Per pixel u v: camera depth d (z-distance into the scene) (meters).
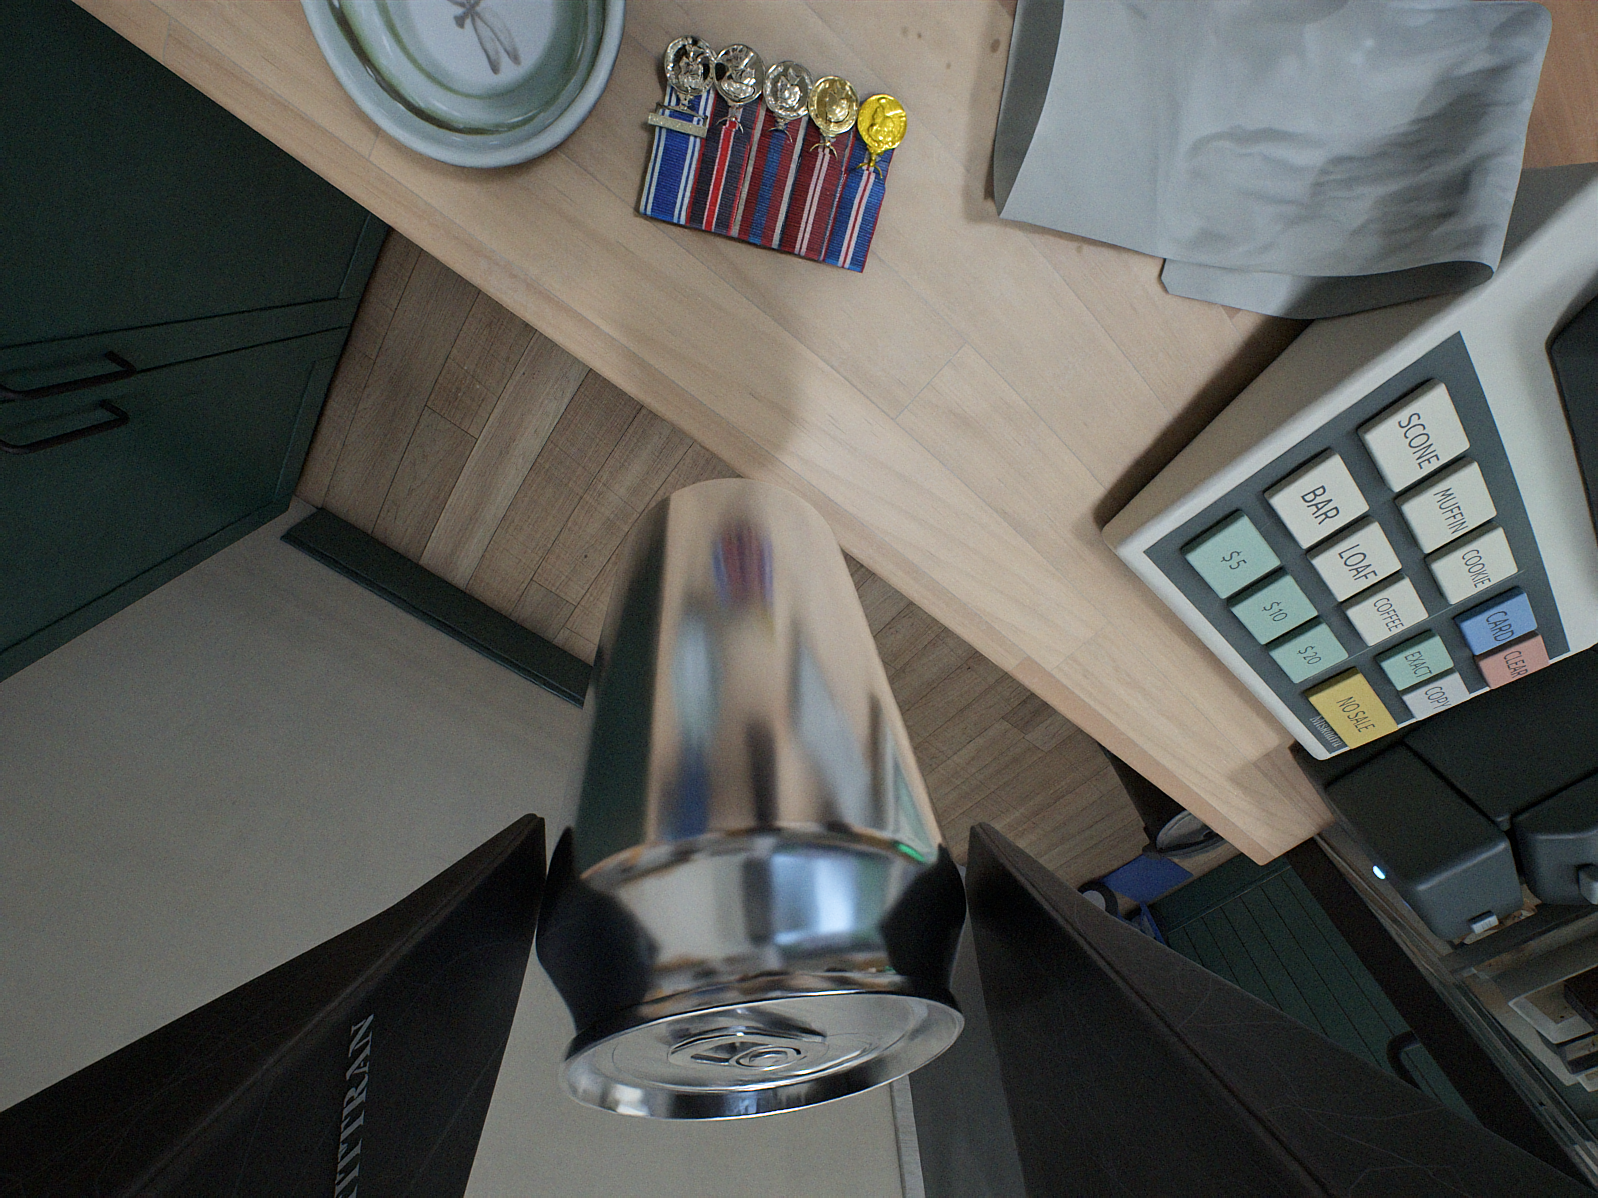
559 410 1.104
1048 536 0.264
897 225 0.192
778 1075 0.080
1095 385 0.226
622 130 0.171
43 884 0.551
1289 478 0.205
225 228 0.554
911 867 0.070
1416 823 0.287
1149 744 0.350
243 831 0.725
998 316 0.211
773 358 0.216
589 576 1.313
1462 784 0.279
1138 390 0.228
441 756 1.022
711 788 0.070
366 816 0.858
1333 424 0.190
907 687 1.543
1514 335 0.162
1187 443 0.241
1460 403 0.178
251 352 0.708
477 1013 0.060
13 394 0.418
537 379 1.068
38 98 0.339
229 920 0.651
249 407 0.778
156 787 0.684
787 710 0.082
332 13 0.134
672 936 0.059
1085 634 0.297
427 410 1.081
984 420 0.233
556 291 0.197
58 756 0.628
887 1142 1.044
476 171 0.174
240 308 0.646
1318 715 0.303
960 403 0.229
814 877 0.063
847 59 0.164
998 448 0.240
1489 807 0.265
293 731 0.861
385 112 0.146
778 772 0.072
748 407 0.226
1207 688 0.326
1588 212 0.141
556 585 1.321
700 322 0.207
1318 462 0.197
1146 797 1.419
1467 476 0.190
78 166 0.389
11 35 0.306
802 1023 0.067
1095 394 0.228
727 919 0.060
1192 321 0.213
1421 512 0.203
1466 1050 0.304
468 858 0.066
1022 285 0.205
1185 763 0.364
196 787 0.717
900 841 0.071
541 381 1.070
